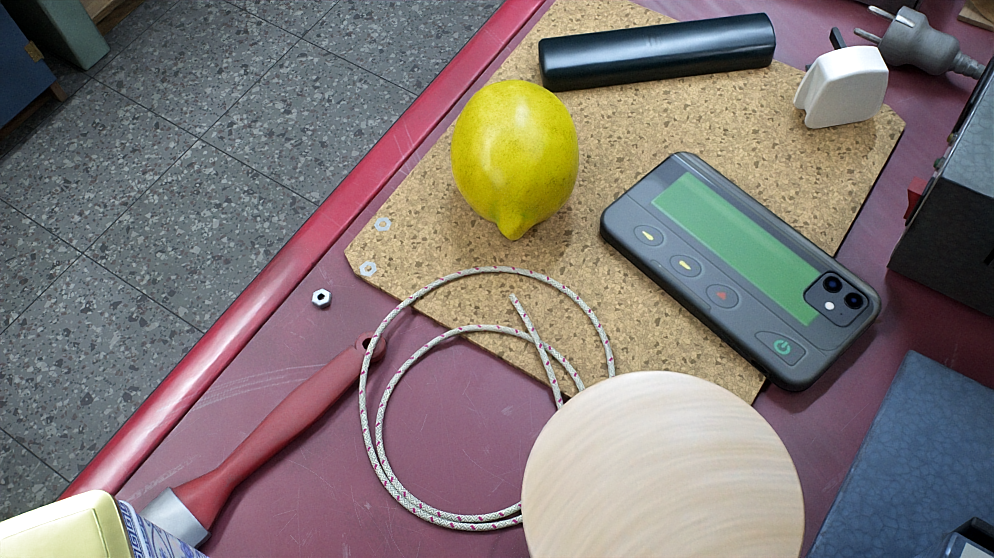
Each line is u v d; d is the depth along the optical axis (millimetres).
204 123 1719
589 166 565
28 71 1648
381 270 536
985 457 452
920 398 469
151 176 1662
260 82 1764
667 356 497
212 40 1829
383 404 494
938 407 466
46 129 1735
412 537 460
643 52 586
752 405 485
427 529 462
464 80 613
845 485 449
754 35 588
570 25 627
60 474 1382
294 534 464
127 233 1601
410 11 1838
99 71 1804
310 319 527
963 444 456
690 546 315
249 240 1578
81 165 1685
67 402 1442
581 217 547
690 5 636
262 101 1739
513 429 486
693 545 315
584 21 628
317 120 1707
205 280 1542
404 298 525
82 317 1519
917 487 446
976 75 570
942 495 444
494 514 459
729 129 574
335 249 551
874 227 537
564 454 334
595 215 547
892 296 513
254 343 521
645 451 333
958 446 455
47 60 1828
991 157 443
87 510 270
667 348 500
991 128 452
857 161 556
